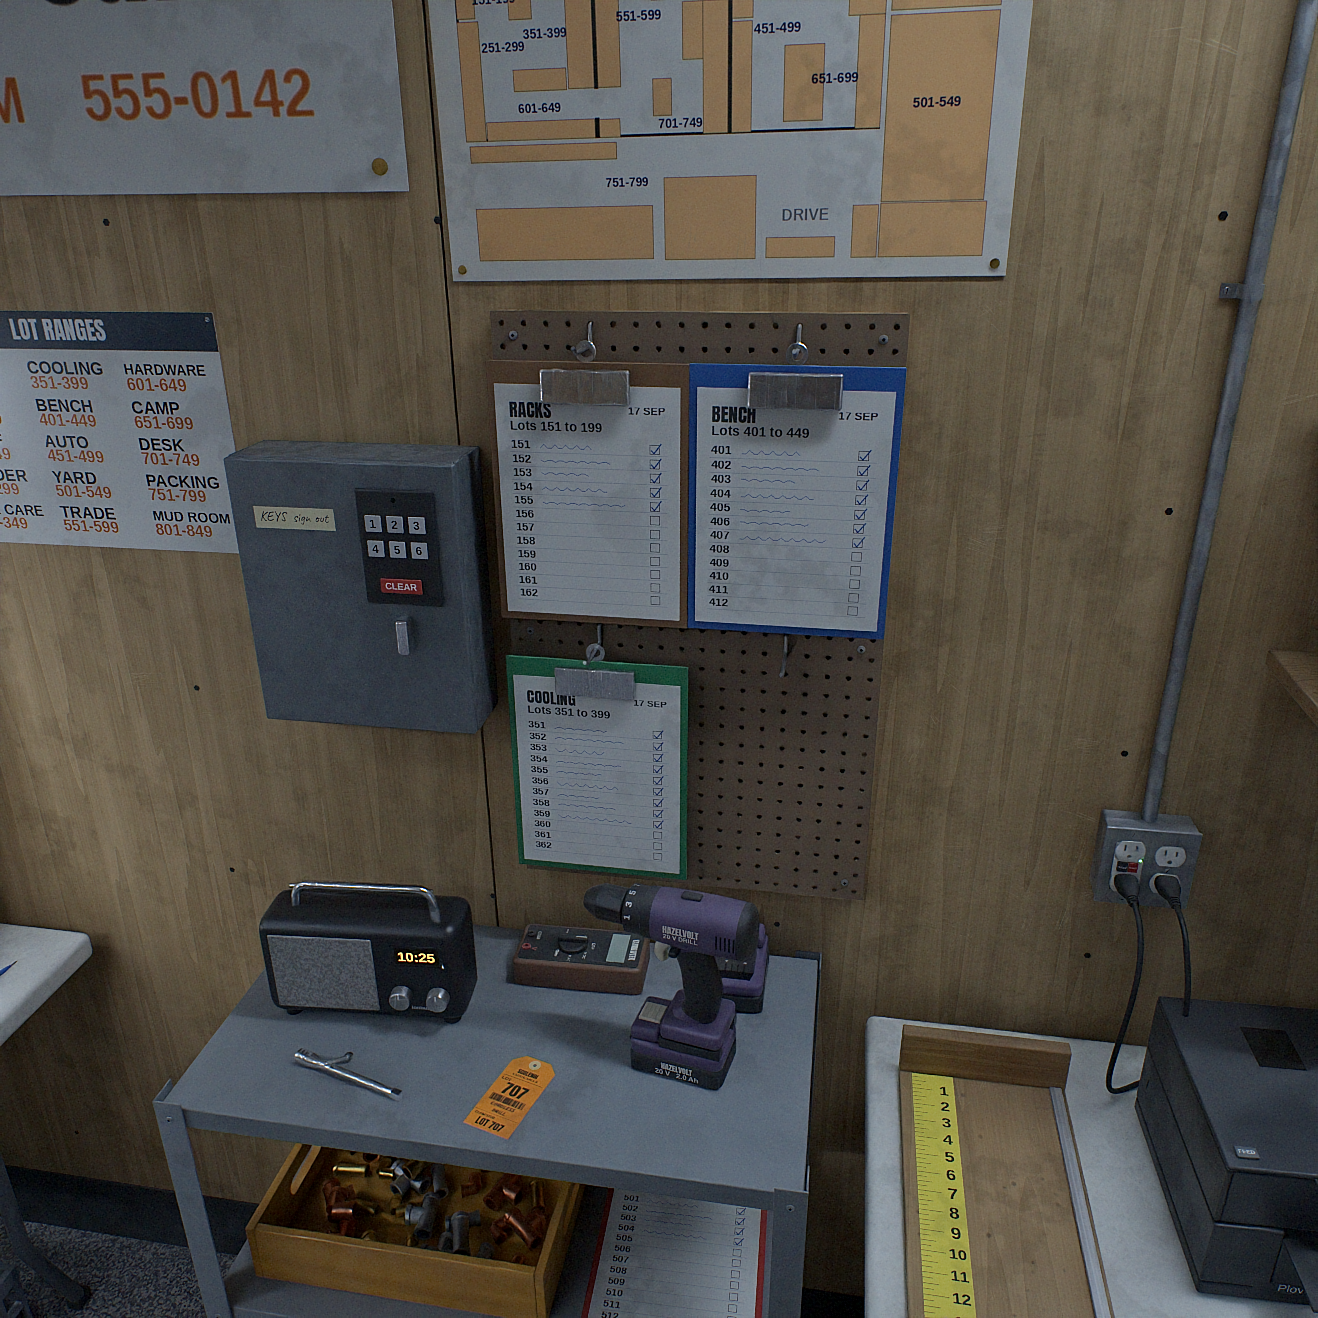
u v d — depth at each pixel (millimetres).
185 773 1584
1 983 1576
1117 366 1151
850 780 1371
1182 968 1422
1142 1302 1110
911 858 1428
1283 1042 1200
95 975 1782
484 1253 1448
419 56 1151
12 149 1263
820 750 1367
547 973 1454
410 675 1339
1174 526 1205
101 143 1242
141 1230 2019
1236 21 1016
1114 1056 1276
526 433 1235
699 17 1090
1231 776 1307
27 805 1662
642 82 1122
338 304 1271
